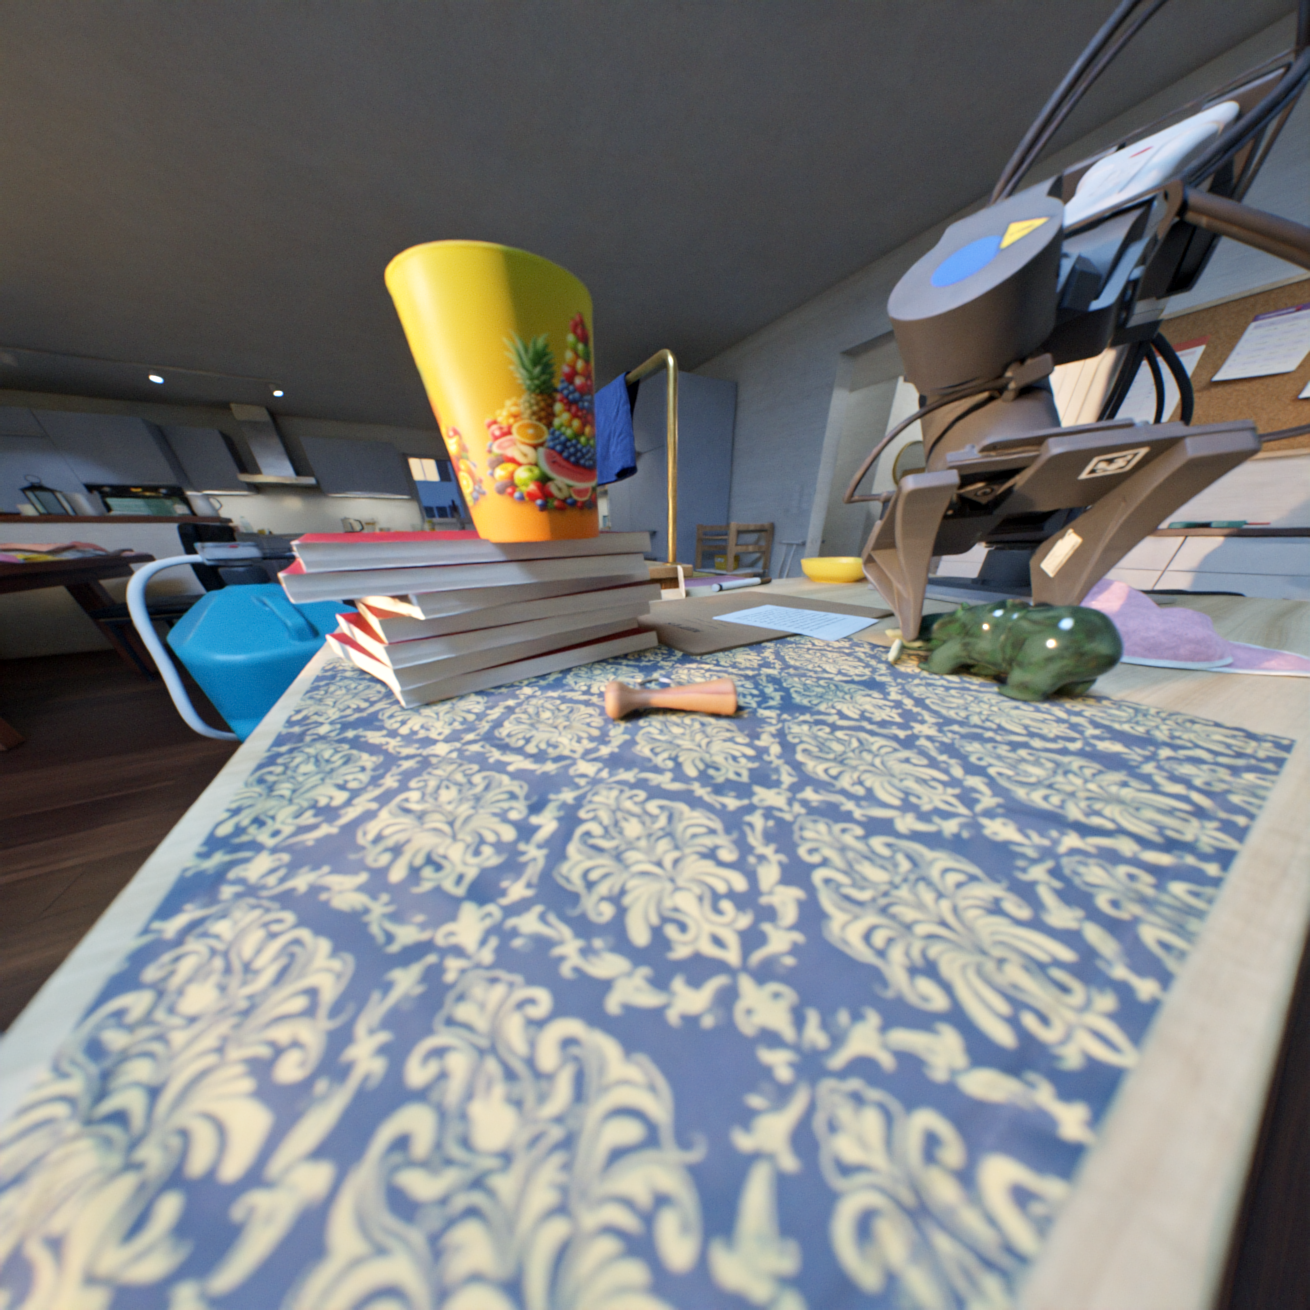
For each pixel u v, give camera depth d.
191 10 0.959
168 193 1.461
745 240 1.744
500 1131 0.059
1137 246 0.186
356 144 1.291
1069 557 0.204
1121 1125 0.059
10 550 1.668
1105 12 0.991
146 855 0.836
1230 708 0.192
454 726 0.185
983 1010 0.073
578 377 0.167
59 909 0.716
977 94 1.173
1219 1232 0.050
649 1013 0.073
